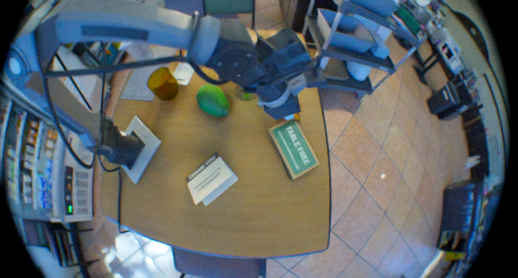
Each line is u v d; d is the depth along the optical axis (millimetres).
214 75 430
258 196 319
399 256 635
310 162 332
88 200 763
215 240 281
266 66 184
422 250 547
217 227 293
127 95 412
